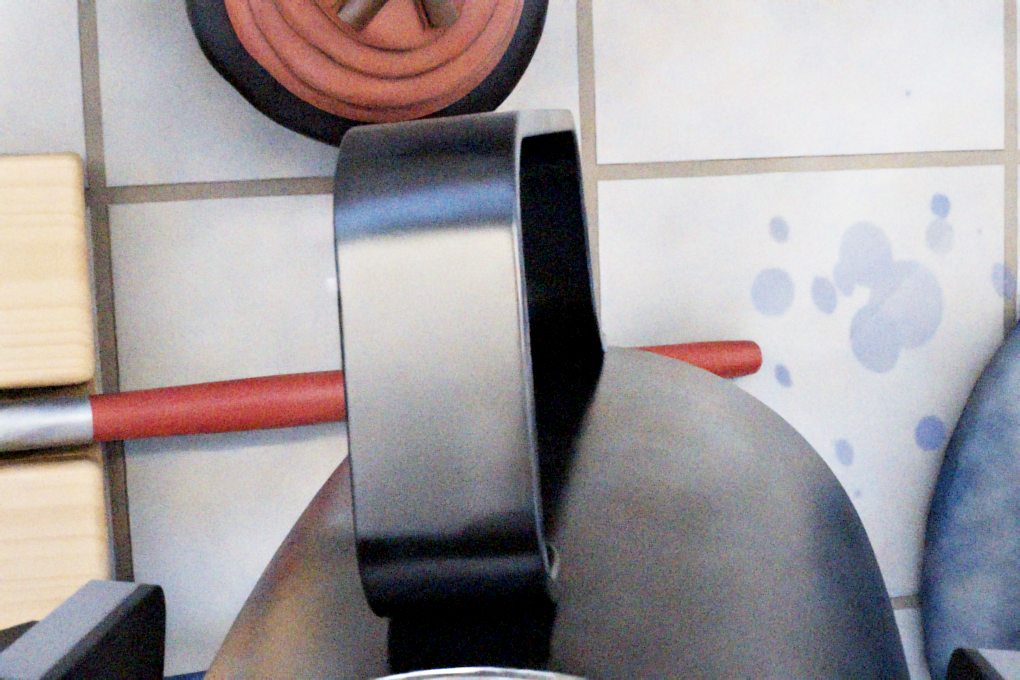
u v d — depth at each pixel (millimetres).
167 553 334
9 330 296
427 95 286
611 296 350
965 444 364
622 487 176
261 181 329
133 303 326
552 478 177
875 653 177
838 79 356
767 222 357
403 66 279
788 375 363
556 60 340
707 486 184
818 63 355
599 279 349
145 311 327
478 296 140
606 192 347
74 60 317
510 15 287
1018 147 370
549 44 340
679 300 354
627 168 347
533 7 300
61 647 136
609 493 174
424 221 141
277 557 196
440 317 140
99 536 306
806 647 159
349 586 161
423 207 141
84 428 303
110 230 323
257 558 339
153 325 327
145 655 156
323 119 295
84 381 303
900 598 377
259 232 330
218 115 325
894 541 375
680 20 346
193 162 325
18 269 295
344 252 142
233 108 326
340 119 295
